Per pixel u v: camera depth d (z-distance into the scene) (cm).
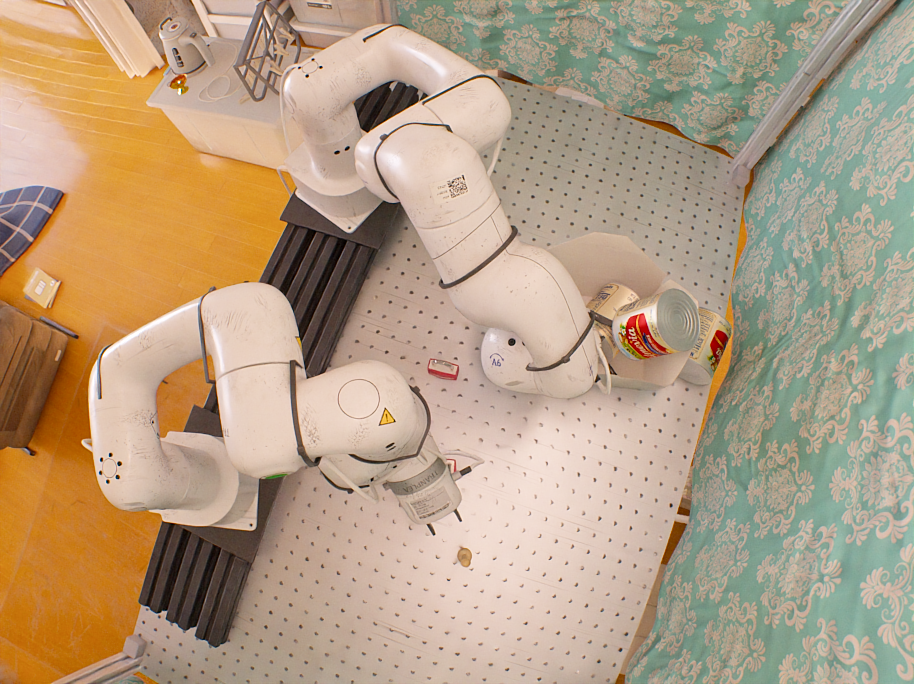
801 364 55.2
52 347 158.4
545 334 48.9
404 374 82.5
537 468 78.9
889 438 35.7
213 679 71.0
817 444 46.6
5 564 154.1
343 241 86.3
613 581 74.7
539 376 53.9
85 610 150.9
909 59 45.7
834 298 53.3
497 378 57.8
